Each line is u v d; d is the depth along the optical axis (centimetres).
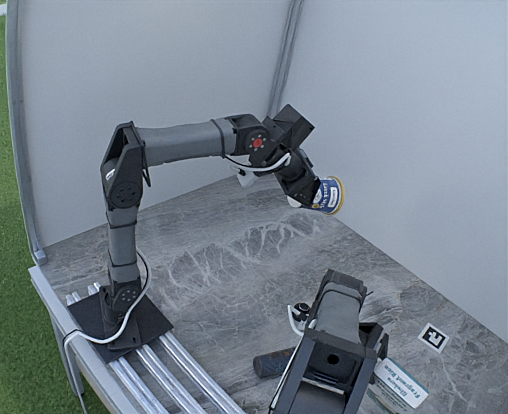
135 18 96.2
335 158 141.4
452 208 116.0
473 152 106.5
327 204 102.0
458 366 104.0
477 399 95.2
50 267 107.7
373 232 139.2
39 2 76.4
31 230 103.1
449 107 107.6
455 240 118.1
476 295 117.3
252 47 129.8
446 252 121.4
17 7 71.0
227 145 77.0
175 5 102.0
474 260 115.1
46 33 81.9
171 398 85.3
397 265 134.3
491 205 106.8
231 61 127.0
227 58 125.2
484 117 101.2
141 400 80.9
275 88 147.0
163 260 118.6
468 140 106.5
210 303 109.5
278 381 94.1
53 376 158.9
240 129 76.3
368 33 117.8
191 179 143.6
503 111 96.7
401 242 132.3
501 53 92.0
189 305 107.6
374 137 128.1
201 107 128.9
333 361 48.9
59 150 101.0
